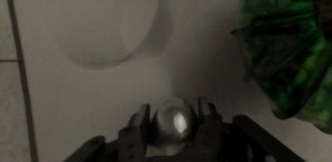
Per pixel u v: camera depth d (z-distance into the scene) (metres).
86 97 0.204
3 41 0.218
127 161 0.101
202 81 0.205
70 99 0.204
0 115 0.194
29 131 0.214
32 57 0.212
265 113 0.199
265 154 0.112
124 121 0.199
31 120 0.219
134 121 0.153
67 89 0.206
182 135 0.158
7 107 0.202
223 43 0.212
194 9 0.219
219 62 0.208
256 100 0.201
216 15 0.218
